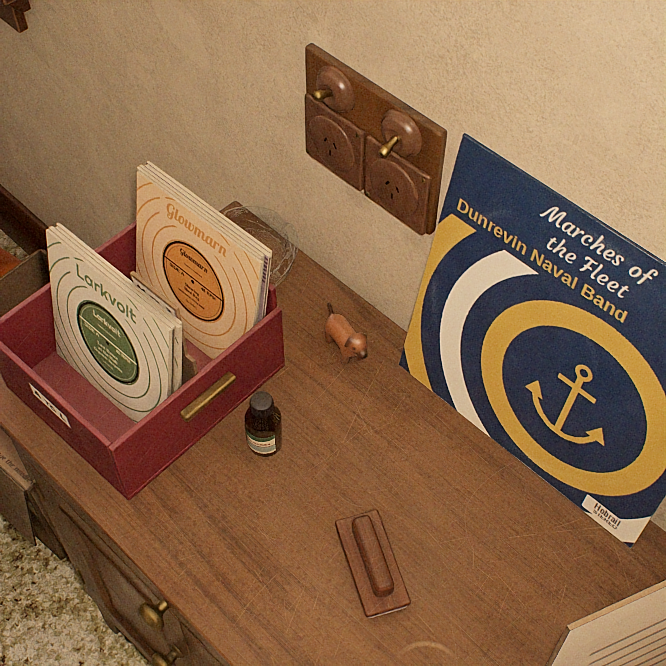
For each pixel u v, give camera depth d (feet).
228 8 3.620
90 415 3.657
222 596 3.293
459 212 3.237
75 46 4.739
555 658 2.323
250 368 3.607
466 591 3.307
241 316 3.529
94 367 3.644
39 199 6.492
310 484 3.528
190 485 3.523
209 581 3.322
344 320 3.781
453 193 3.218
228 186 4.450
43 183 6.247
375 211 3.710
